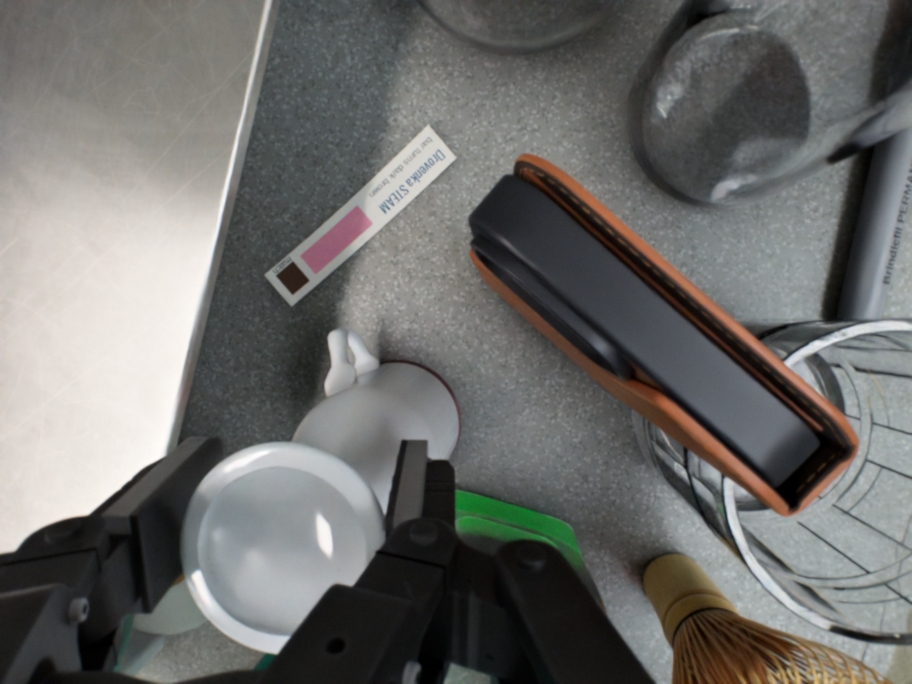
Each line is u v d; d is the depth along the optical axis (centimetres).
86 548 8.9
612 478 24.0
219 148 16.8
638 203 23.3
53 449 17.8
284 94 24.1
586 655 7.1
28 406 17.8
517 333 24.0
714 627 19.0
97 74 17.0
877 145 21.8
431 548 9.1
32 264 17.5
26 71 17.1
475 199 23.8
